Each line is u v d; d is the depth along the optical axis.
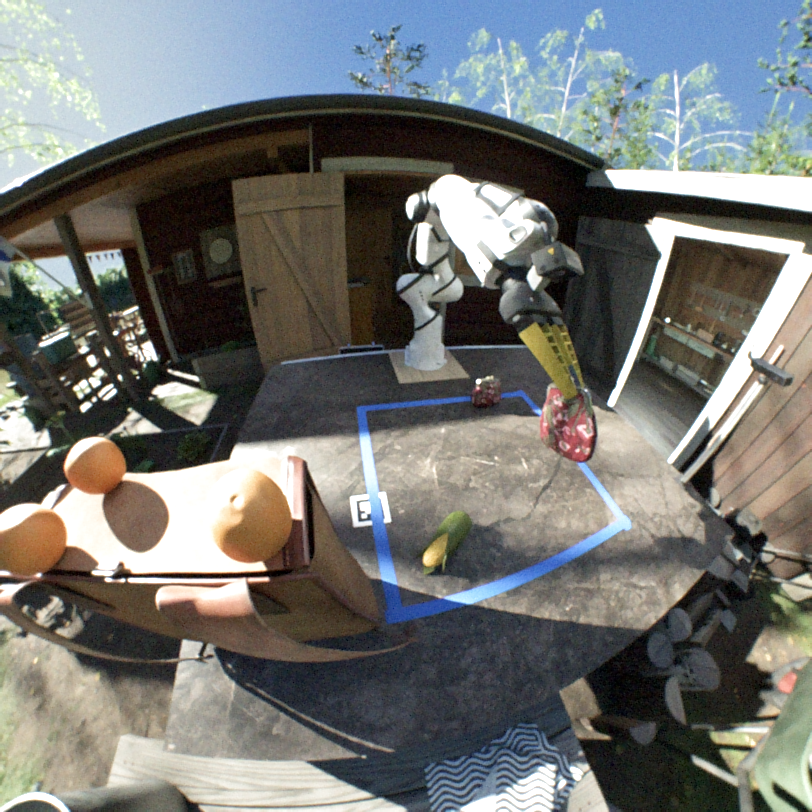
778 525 0.644
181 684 0.202
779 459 0.686
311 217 1.676
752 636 0.442
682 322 2.758
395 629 0.345
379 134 1.430
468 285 2.453
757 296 1.515
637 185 1.126
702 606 0.634
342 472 0.646
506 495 0.585
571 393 0.285
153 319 2.788
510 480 0.623
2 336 1.132
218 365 2.393
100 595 0.094
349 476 0.636
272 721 0.195
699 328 2.473
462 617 0.360
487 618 0.354
